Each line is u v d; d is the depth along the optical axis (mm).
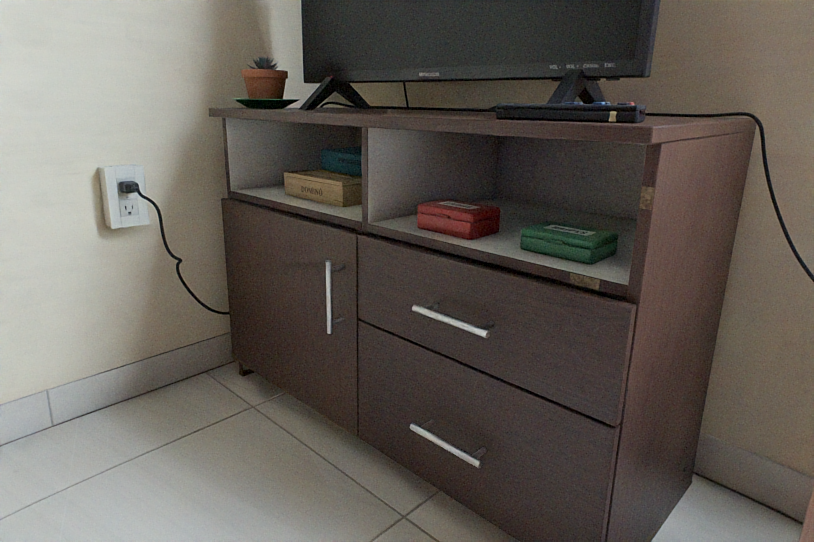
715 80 870
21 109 982
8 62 959
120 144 1107
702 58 877
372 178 890
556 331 667
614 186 972
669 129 569
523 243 748
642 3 691
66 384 1120
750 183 862
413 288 828
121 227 1097
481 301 740
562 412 683
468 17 872
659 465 802
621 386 623
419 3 935
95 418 1145
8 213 997
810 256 828
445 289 783
